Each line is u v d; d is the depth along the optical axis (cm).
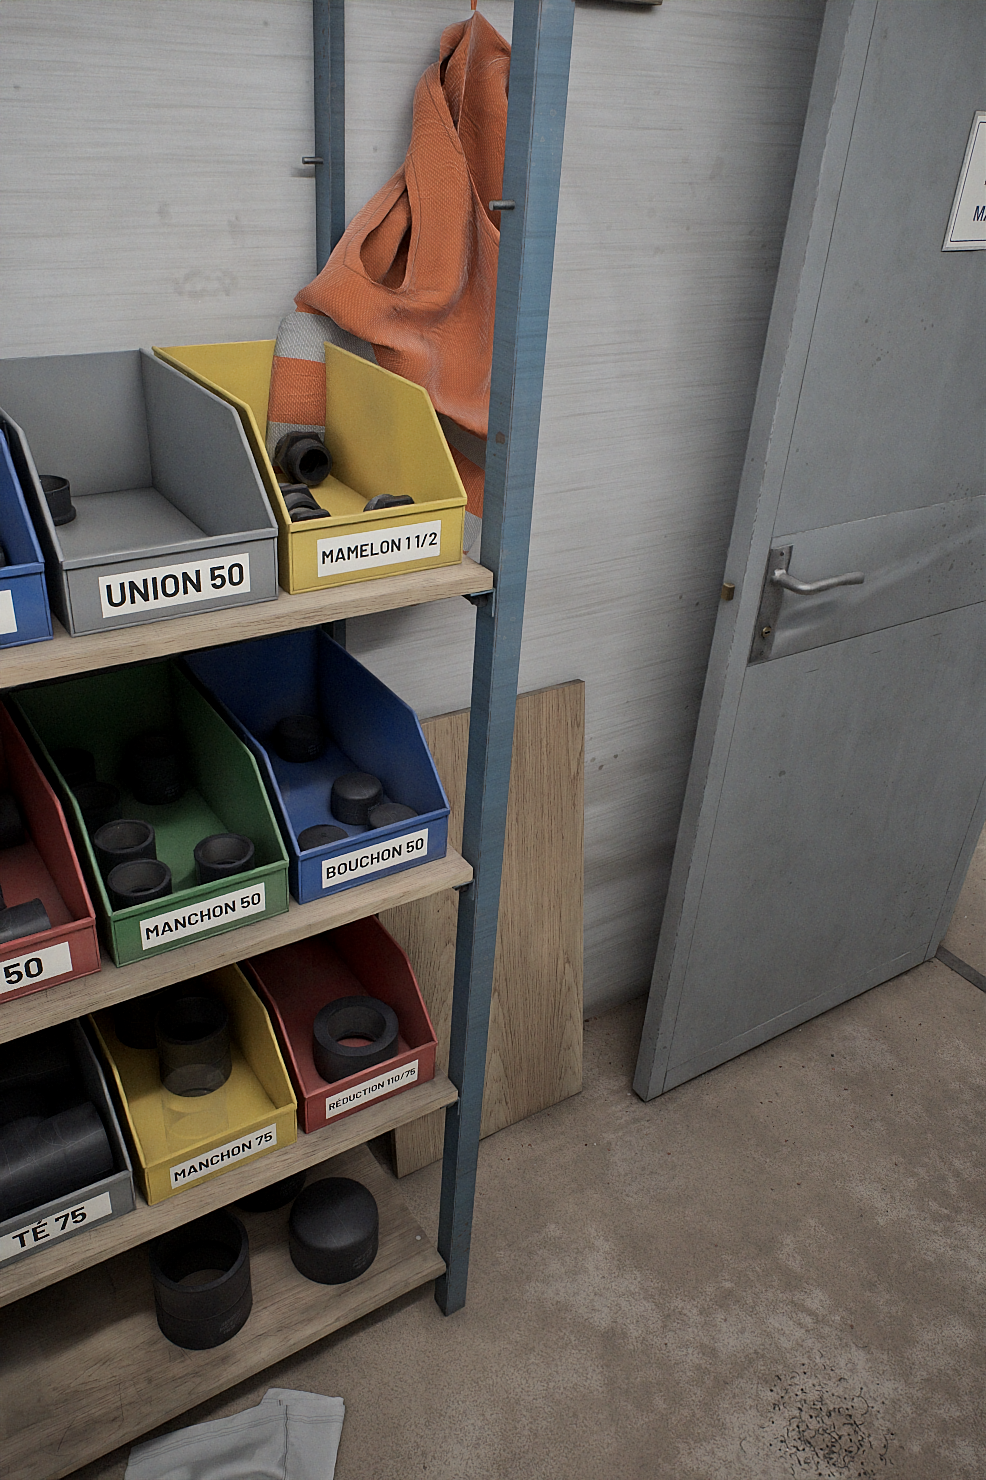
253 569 101.5
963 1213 197.1
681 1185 198.5
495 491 110.1
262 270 126.9
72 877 113.3
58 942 109.0
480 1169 198.8
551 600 173.4
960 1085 222.3
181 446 115.8
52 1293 160.9
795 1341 175.3
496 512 110.8
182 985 162.9
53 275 115.8
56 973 110.5
